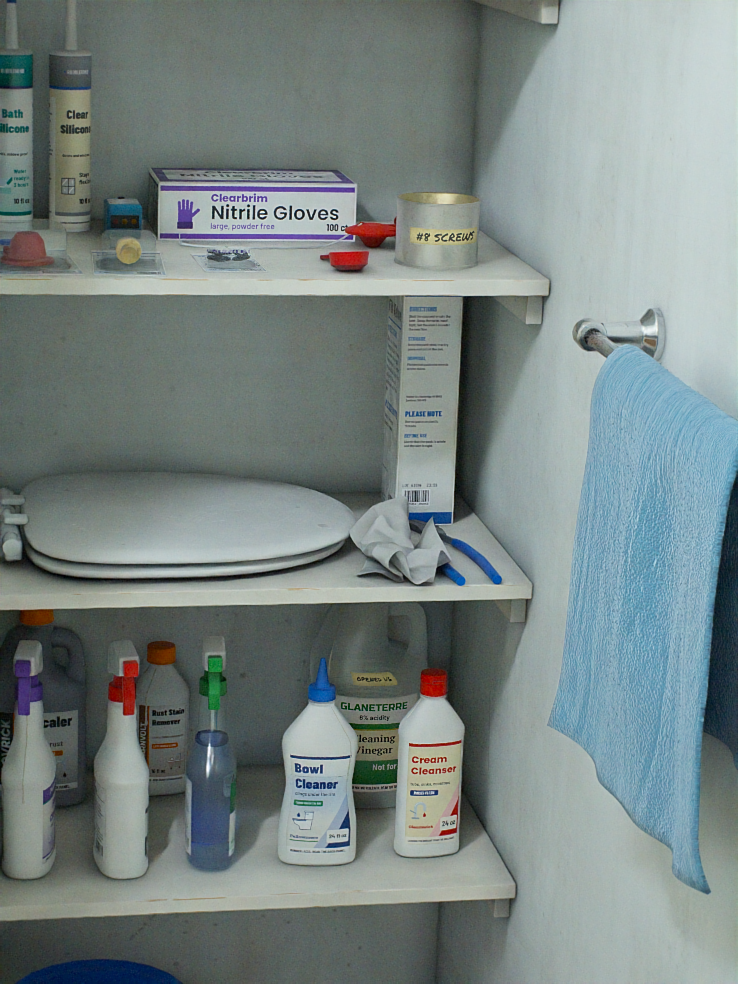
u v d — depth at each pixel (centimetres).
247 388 316.7
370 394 319.9
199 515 292.8
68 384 312.2
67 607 276.1
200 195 292.6
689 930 229.9
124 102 304.3
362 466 322.3
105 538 282.0
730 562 204.7
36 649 287.0
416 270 279.2
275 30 305.3
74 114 293.2
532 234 284.8
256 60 305.9
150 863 297.4
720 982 221.2
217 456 318.3
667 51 233.3
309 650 327.6
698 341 225.1
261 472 320.0
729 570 205.0
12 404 311.6
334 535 290.3
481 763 313.9
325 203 295.6
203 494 302.1
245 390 316.7
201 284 269.3
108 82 303.3
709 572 192.8
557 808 276.9
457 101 311.9
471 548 294.8
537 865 286.1
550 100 276.1
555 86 273.9
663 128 234.8
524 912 292.6
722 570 205.8
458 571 289.4
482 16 308.3
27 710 286.0
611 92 252.1
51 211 297.1
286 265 279.3
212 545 282.0
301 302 315.0
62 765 311.3
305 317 315.6
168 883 292.0
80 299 309.7
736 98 214.0
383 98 310.1
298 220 295.6
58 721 309.6
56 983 318.5
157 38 303.0
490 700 308.6
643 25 240.8
